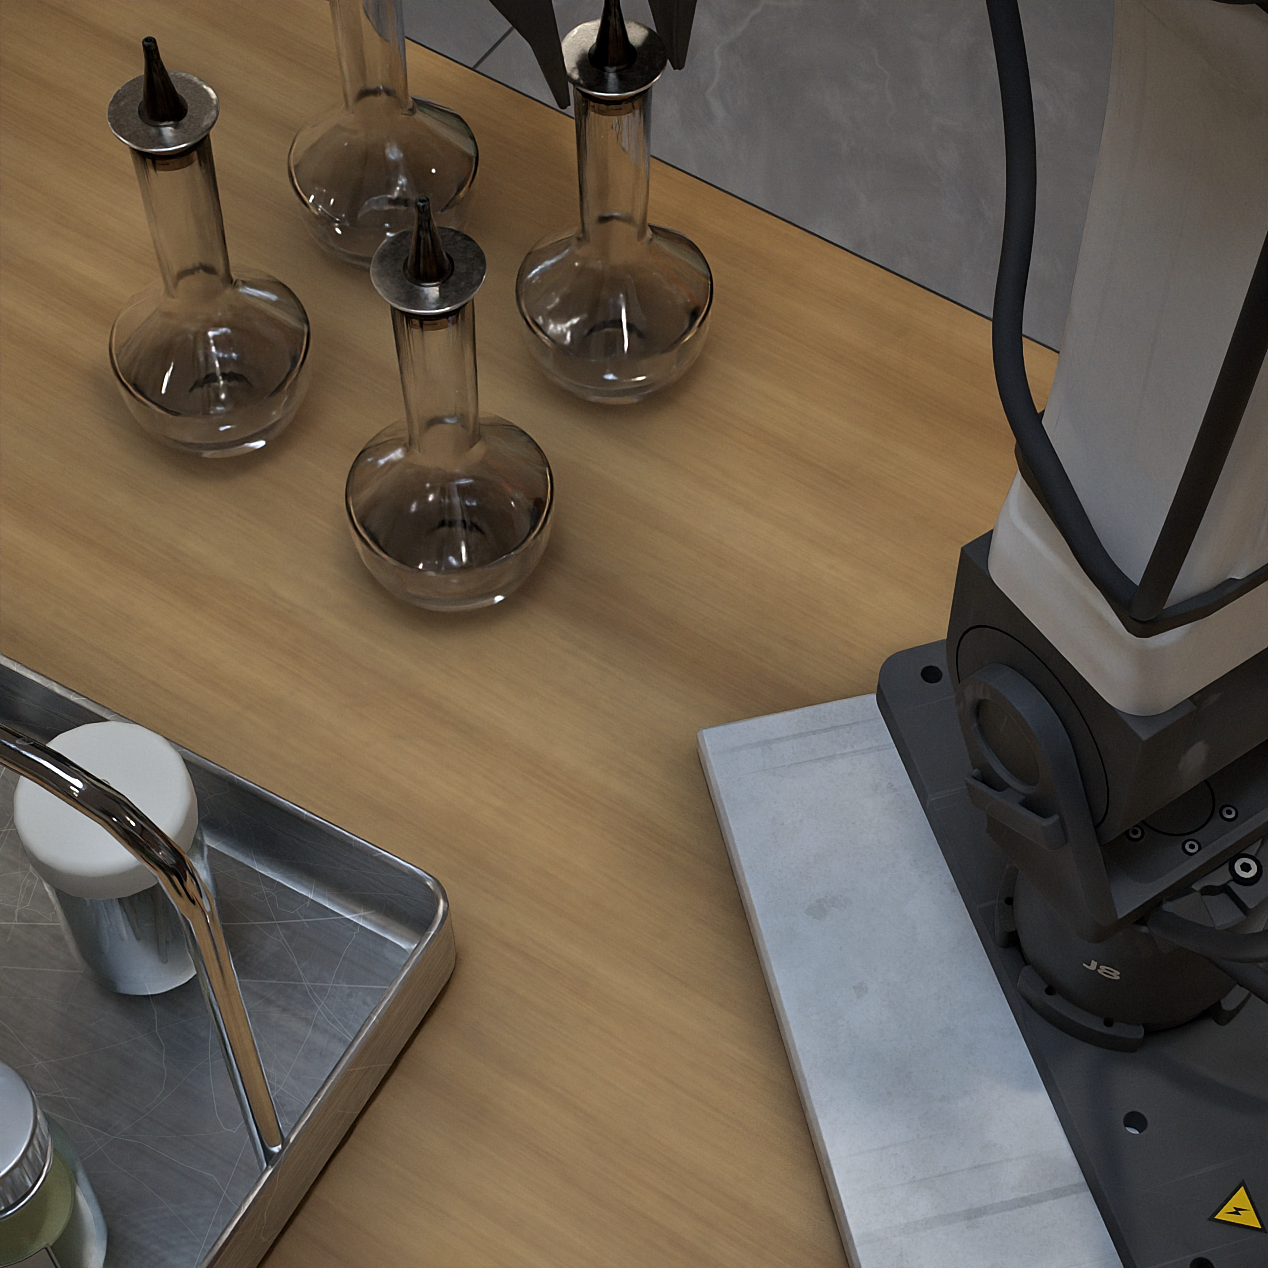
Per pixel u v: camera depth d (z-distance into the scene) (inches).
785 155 75.06
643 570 31.10
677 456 32.03
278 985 27.94
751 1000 28.05
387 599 30.87
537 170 34.60
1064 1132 26.77
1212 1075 26.69
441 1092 27.47
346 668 30.34
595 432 32.23
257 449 32.08
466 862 28.96
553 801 29.38
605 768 29.62
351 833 27.47
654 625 30.68
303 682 30.24
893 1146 26.69
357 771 29.59
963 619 24.21
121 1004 27.83
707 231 34.02
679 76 76.77
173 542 31.32
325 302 33.36
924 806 28.74
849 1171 26.54
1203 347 19.46
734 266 33.69
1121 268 19.87
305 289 33.47
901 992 27.63
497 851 29.04
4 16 36.15
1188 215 18.80
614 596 30.90
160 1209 26.61
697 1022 27.91
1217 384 18.10
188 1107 27.20
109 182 34.47
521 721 29.96
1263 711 23.84
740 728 29.40
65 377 32.69
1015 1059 27.21
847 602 30.86
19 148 34.80
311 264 33.70
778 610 30.79
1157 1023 26.81
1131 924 25.07
